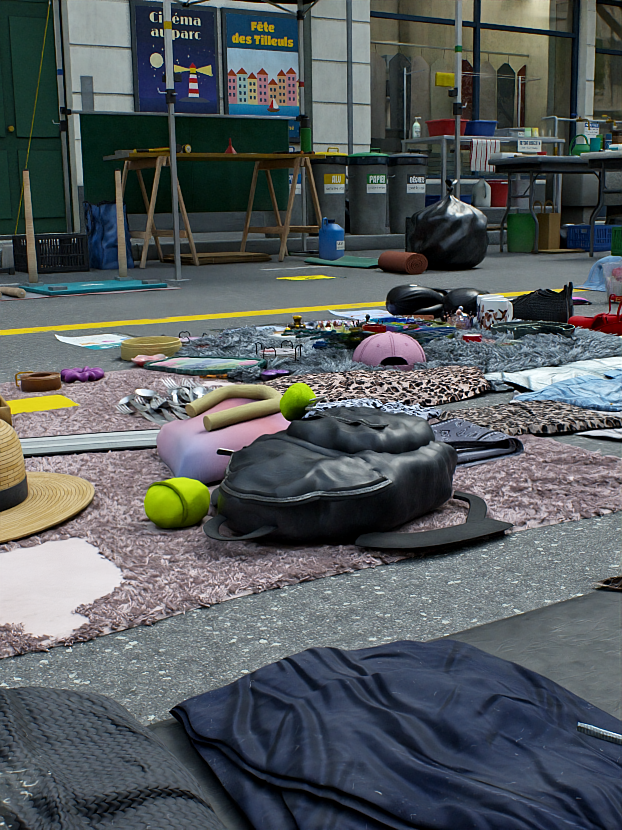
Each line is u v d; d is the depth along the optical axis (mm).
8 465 1203
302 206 7738
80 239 6142
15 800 521
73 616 925
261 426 1407
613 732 681
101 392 2023
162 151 6694
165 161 6278
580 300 3674
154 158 6406
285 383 2027
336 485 1085
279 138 7530
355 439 1161
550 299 2951
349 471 1106
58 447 1560
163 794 536
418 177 8597
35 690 638
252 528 1091
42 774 536
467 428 1563
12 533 1138
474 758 605
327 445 1181
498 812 545
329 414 1254
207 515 1225
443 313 3152
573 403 1833
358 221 8483
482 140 8779
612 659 819
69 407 1892
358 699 678
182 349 2490
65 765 563
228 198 7391
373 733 638
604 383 1947
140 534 1151
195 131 7171
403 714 660
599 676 790
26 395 2021
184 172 7182
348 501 1071
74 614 929
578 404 1829
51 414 1830
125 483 1362
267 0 7268
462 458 1430
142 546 1111
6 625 898
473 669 741
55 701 632
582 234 7607
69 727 607
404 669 708
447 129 8769
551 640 858
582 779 575
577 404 1830
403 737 632
